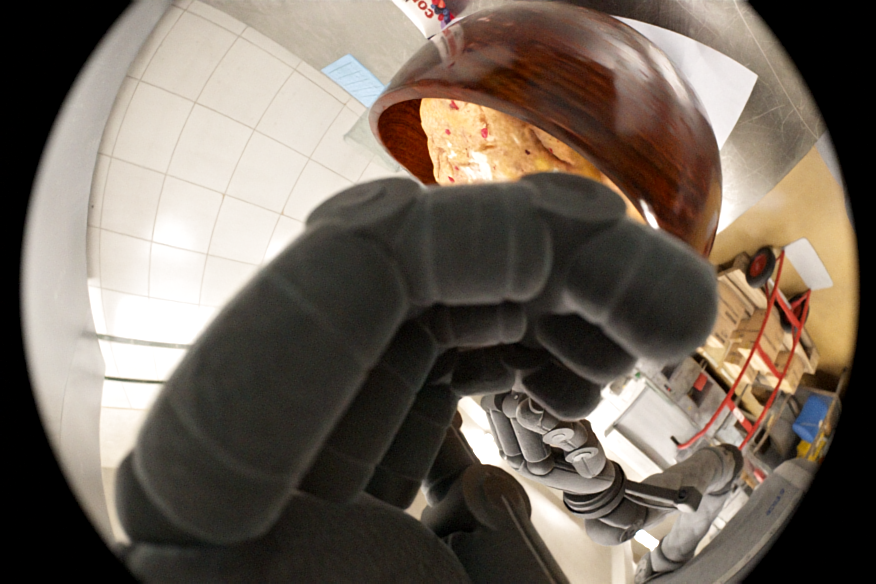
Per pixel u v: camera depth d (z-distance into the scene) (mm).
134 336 312
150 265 320
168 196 297
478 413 3354
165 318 413
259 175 484
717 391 1658
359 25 163
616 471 124
